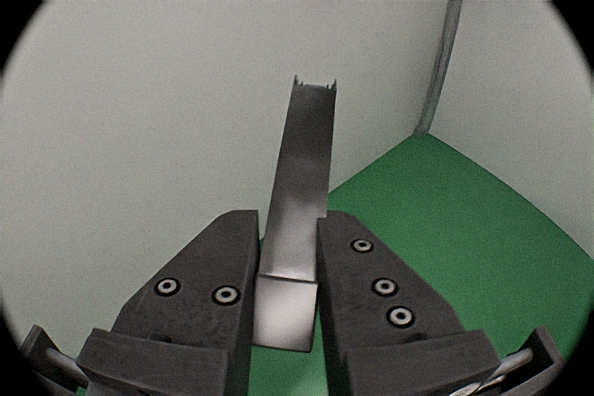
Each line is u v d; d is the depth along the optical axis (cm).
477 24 52.6
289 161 12.3
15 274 19.0
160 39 21.3
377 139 65.2
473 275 48.0
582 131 41.6
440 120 77.1
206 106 29.6
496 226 56.9
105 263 29.8
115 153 24.4
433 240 54.1
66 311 27.2
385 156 72.5
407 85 61.3
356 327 6.5
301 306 9.4
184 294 7.3
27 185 17.7
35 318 22.9
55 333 26.5
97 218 26.2
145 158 27.5
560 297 41.4
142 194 29.5
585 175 44.7
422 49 57.0
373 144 65.1
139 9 17.9
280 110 38.2
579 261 47.6
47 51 13.6
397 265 8.7
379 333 6.2
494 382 5.4
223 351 5.0
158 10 19.2
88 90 18.8
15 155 15.4
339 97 45.8
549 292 42.9
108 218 27.4
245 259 8.9
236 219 11.1
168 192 32.3
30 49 12.1
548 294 42.6
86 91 18.7
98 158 23.1
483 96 62.5
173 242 37.3
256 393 33.6
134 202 29.2
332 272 8.4
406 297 7.3
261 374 35.8
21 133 15.2
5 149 14.2
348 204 60.3
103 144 22.9
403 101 64.4
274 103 36.7
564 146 48.1
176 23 21.3
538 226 56.9
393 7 41.1
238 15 25.2
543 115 50.2
